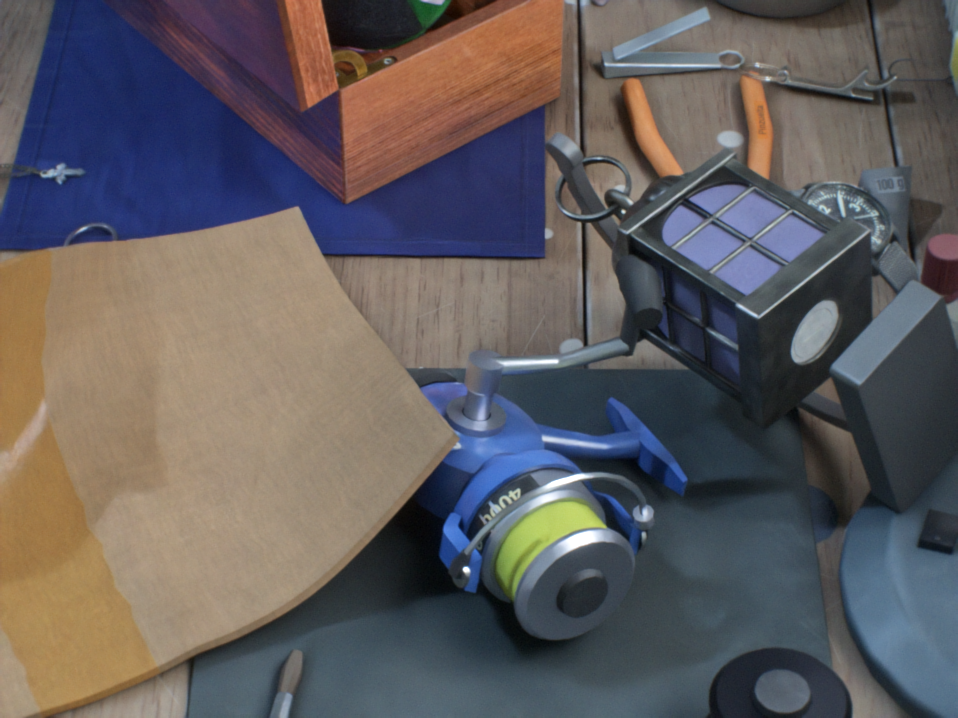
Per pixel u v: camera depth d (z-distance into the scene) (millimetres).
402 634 930
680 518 975
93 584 945
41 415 991
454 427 948
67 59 1202
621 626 933
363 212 1116
